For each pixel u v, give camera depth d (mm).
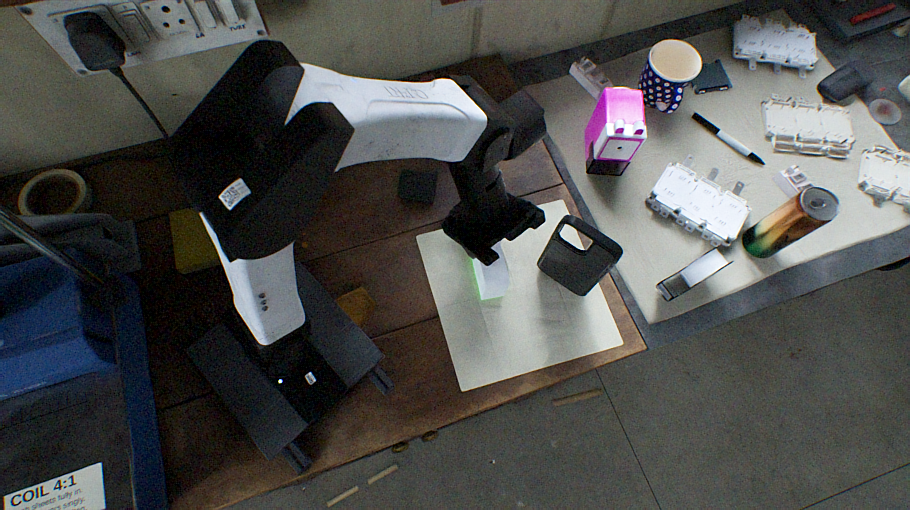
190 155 338
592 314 749
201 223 760
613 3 926
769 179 895
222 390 667
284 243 373
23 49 639
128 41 621
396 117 379
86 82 708
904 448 1468
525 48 953
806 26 1034
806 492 1414
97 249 700
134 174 812
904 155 910
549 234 795
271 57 325
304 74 339
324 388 662
